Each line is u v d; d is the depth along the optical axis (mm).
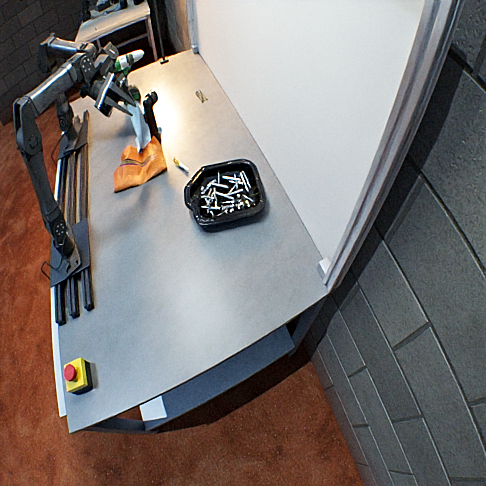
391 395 705
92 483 1048
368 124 464
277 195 946
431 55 255
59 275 751
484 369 349
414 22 286
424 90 294
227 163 963
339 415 1187
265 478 1128
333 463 1145
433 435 524
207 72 1387
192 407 1098
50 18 2401
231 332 717
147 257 829
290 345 1236
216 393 1131
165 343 699
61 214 702
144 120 1044
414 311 543
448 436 464
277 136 876
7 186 2159
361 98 458
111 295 763
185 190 901
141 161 1037
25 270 1673
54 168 2227
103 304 748
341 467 1131
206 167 954
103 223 896
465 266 375
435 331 485
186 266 814
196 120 1165
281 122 815
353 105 487
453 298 417
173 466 1147
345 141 551
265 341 1248
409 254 524
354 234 562
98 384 631
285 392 1343
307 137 699
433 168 402
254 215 856
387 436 767
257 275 799
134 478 1097
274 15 633
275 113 834
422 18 244
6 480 920
